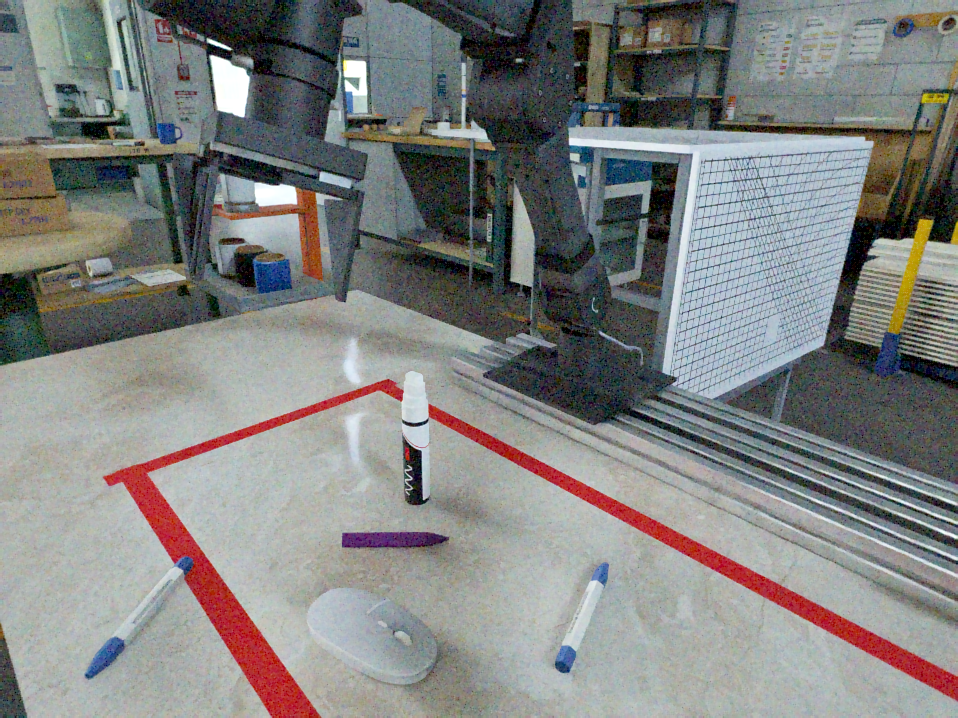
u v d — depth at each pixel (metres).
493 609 0.501
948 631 0.485
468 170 4.764
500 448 0.737
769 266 1.598
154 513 0.613
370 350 1.027
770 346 1.754
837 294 3.928
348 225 0.440
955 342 2.562
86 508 0.619
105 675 0.439
